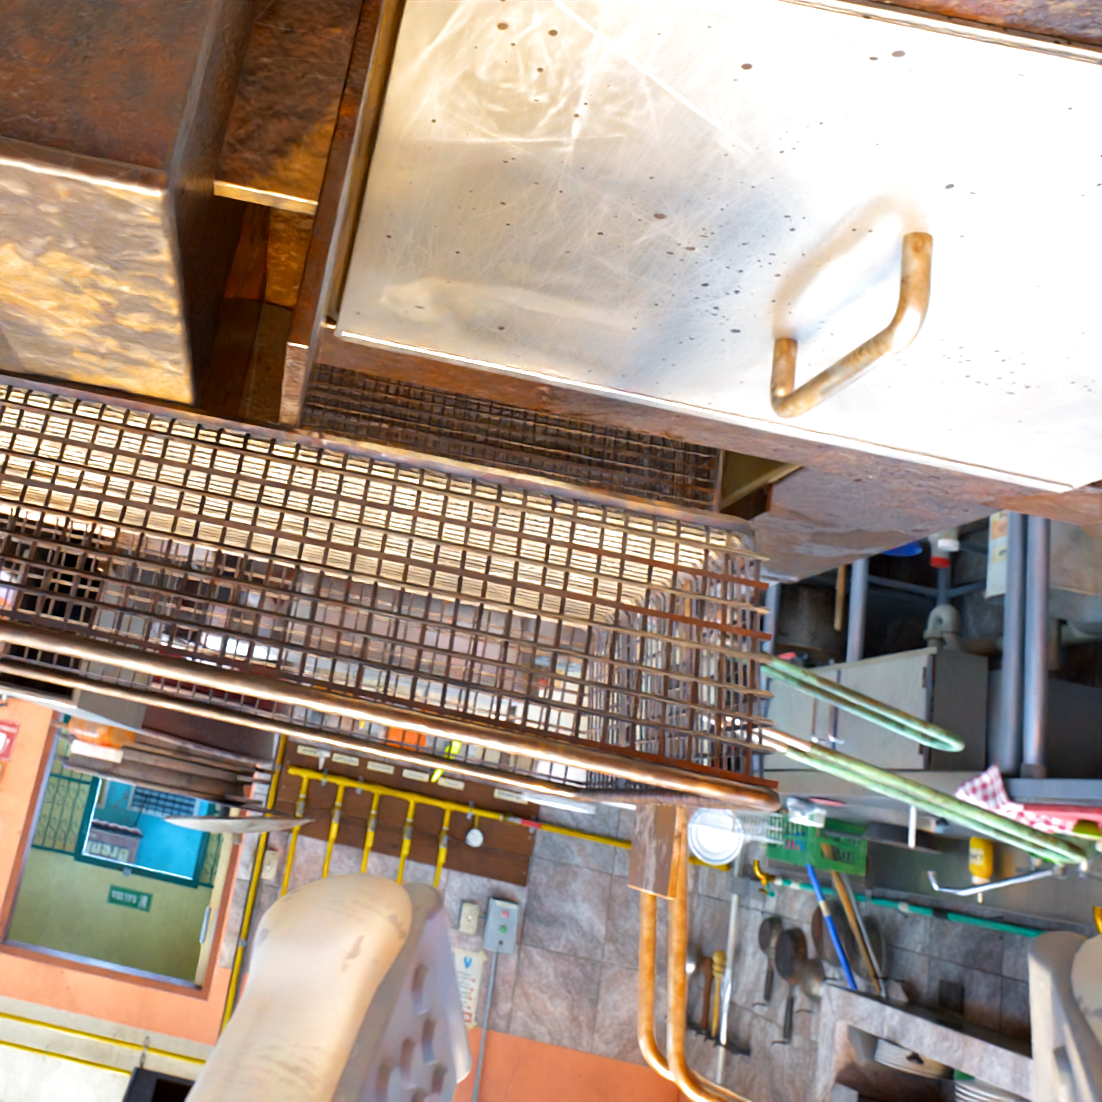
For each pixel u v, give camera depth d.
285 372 0.330
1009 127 0.362
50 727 5.449
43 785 5.429
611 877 5.324
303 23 0.337
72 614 0.912
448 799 5.391
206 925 5.270
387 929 0.085
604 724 0.339
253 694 0.342
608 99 0.393
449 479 0.369
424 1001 0.083
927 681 2.693
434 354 0.638
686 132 0.401
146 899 9.994
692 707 0.341
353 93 0.330
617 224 0.469
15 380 0.382
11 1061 5.046
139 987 5.142
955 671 2.700
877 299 0.481
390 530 0.362
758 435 0.664
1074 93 0.342
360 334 0.640
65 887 10.009
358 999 0.080
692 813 4.139
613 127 0.407
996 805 2.324
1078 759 2.588
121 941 9.899
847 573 3.741
